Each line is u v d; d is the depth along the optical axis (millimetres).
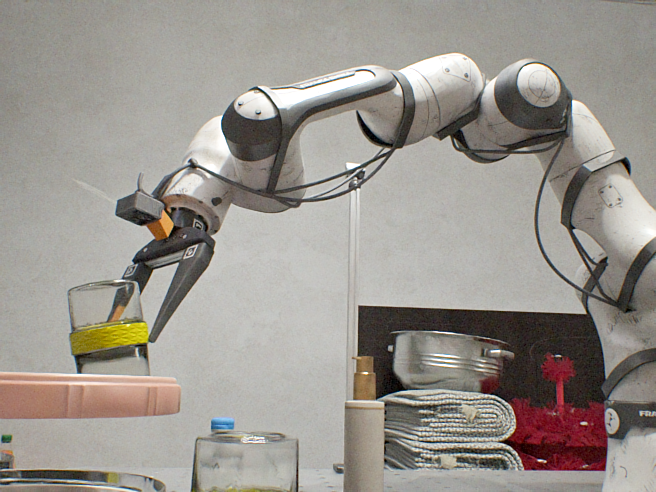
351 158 2404
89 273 2208
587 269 1062
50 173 2257
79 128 2301
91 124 2309
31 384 271
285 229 2321
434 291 2344
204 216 857
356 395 889
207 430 2156
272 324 2250
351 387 1300
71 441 2098
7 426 2083
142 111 2341
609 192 973
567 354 2337
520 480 1206
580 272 1088
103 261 2221
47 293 2178
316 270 2306
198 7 2446
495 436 1750
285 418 2194
